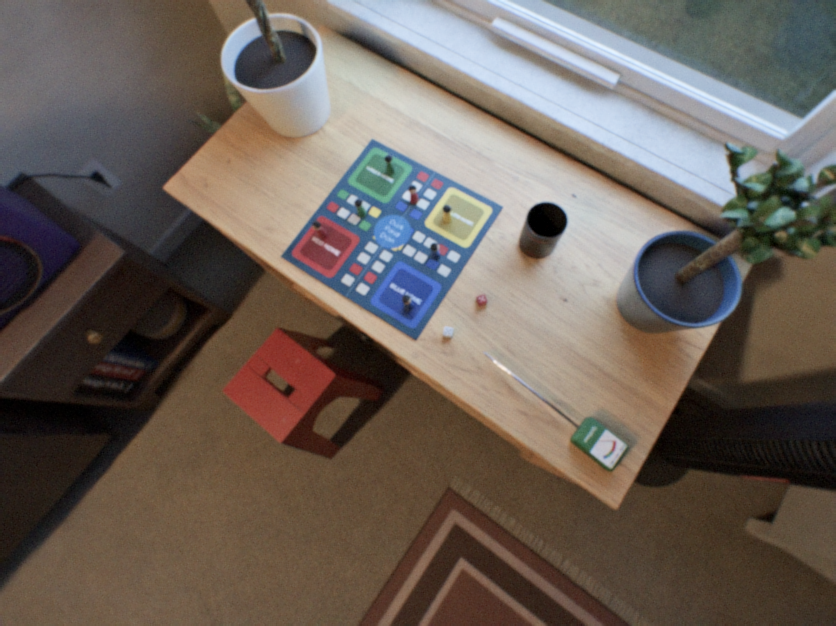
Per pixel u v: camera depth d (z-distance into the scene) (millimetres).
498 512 1300
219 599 1271
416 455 1362
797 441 719
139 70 1173
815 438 642
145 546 1323
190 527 1332
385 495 1332
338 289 743
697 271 574
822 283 739
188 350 1432
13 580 1313
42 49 977
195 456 1394
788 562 1229
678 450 1036
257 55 753
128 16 1080
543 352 697
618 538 1267
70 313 965
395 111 850
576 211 768
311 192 806
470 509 1304
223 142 848
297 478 1359
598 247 746
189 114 1369
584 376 683
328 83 879
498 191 787
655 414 661
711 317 599
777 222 377
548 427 663
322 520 1320
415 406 1406
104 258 989
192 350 1499
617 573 1242
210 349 1497
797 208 447
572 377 684
